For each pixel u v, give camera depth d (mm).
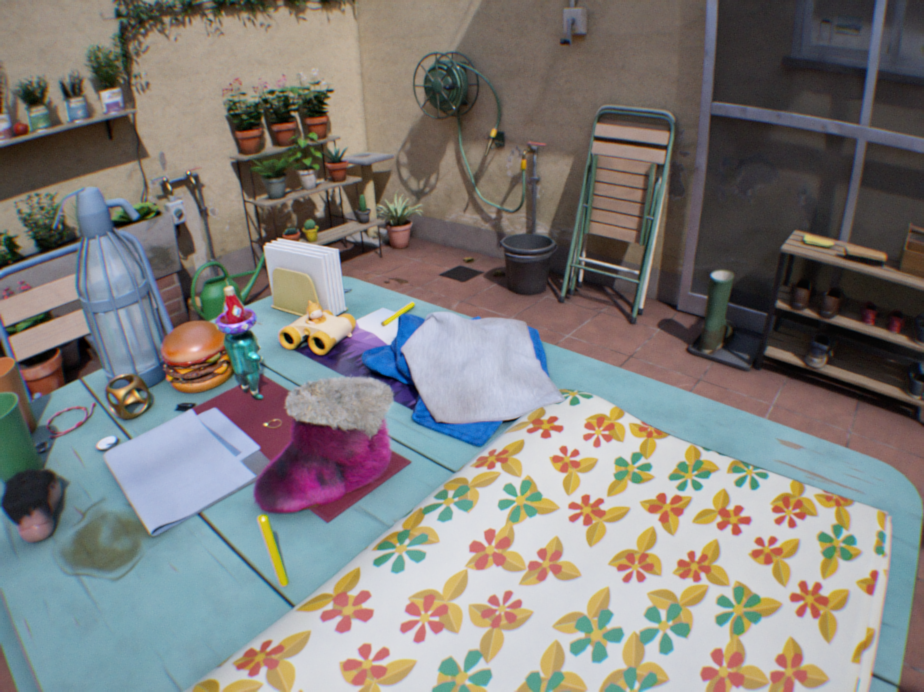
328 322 892
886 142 1760
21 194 2152
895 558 474
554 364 833
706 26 2022
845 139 1911
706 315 2236
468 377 735
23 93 2009
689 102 2272
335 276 963
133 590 481
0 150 2014
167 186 2624
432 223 3576
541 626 452
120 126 2426
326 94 3108
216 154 2886
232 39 2714
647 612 456
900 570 460
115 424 722
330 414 552
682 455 637
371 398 583
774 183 2179
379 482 618
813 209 2111
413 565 490
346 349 888
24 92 1952
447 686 406
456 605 470
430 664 422
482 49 2819
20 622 432
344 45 3271
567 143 2746
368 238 3678
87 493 598
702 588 473
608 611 461
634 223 2512
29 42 1950
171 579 497
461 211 3380
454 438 688
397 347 807
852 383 1922
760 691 375
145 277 778
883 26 1602
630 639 434
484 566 505
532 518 557
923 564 1258
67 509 573
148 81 2453
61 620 441
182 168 2760
